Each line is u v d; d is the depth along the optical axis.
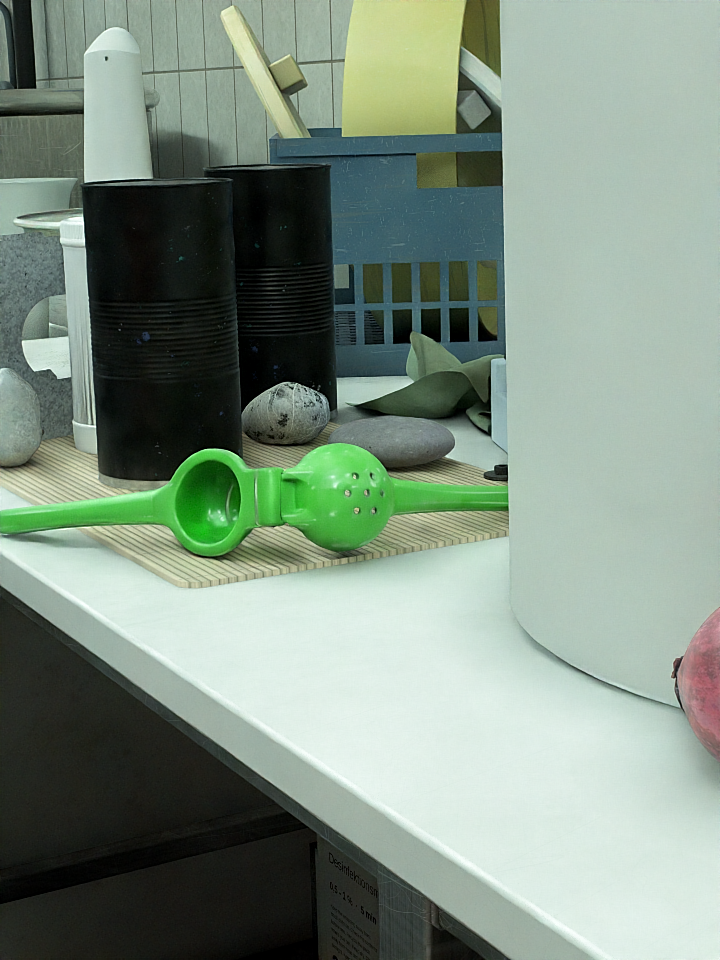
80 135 2.704
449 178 1.608
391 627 0.856
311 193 1.342
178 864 2.169
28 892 1.982
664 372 0.700
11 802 2.032
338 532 0.959
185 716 0.800
